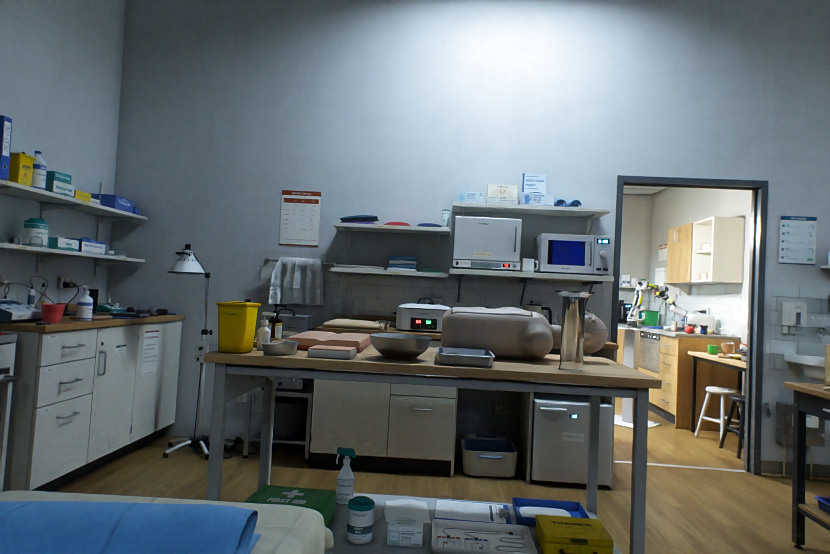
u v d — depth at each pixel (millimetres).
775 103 4222
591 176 4258
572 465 3582
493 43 4327
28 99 3502
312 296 4204
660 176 4237
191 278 4356
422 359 2197
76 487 3188
